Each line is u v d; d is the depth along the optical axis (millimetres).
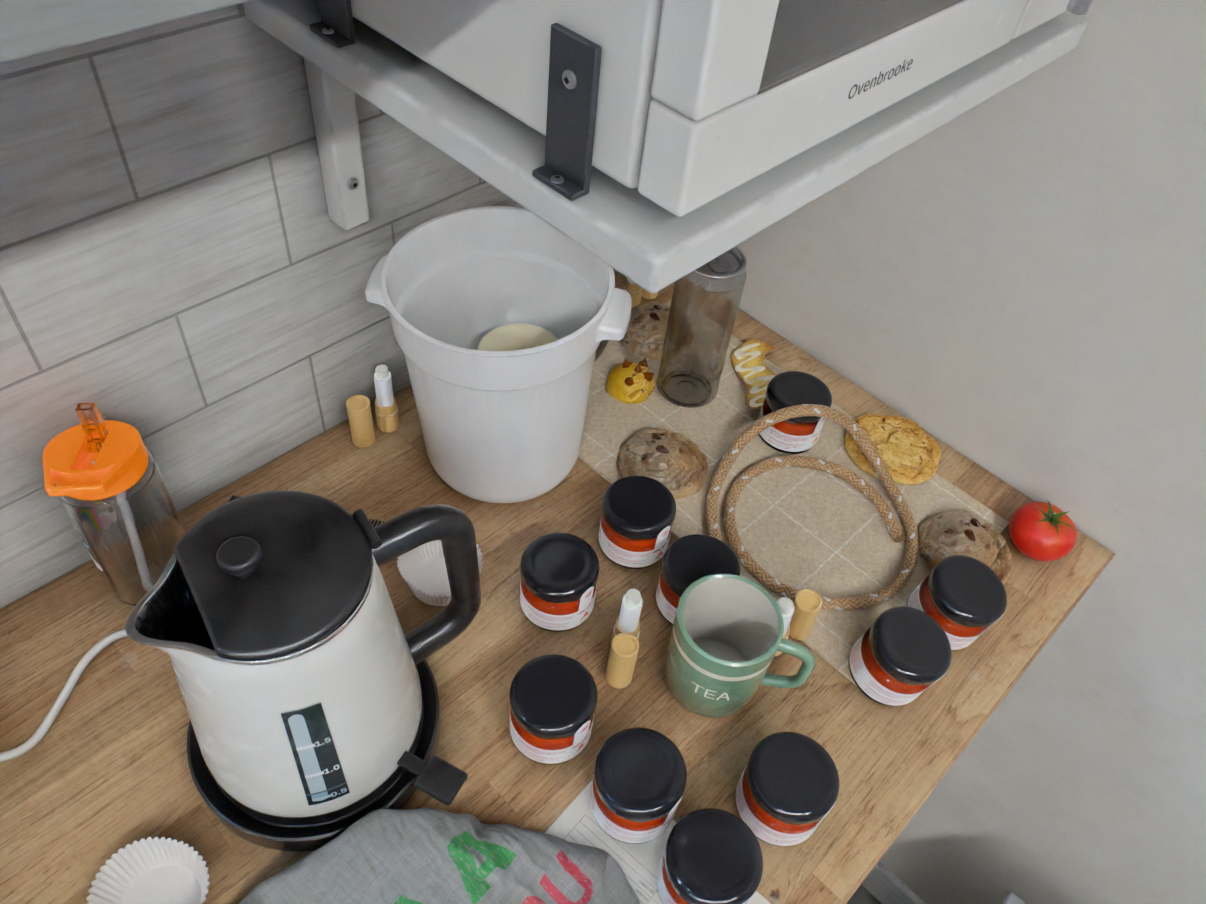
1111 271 760
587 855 631
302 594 521
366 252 802
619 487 806
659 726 726
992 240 821
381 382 858
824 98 460
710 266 847
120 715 694
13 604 747
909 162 841
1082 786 1077
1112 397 814
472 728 711
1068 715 1037
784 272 1014
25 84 535
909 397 975
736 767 709
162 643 505
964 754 1201
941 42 520
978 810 1238
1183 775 964
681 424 945
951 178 820
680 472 876
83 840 633
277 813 620
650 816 619
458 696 728
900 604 819
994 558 840
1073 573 865
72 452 651
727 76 388
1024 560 870
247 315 748
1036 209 779
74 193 592
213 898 616
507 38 451
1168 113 675
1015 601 837
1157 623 895
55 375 657
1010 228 804
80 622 742
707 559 763
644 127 420
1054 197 763
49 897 608
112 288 649
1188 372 756
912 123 550
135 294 665
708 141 407
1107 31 677
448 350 685
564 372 724
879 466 899
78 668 709
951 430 957
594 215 451
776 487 899
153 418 741
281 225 721
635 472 873
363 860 605
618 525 781
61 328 639
